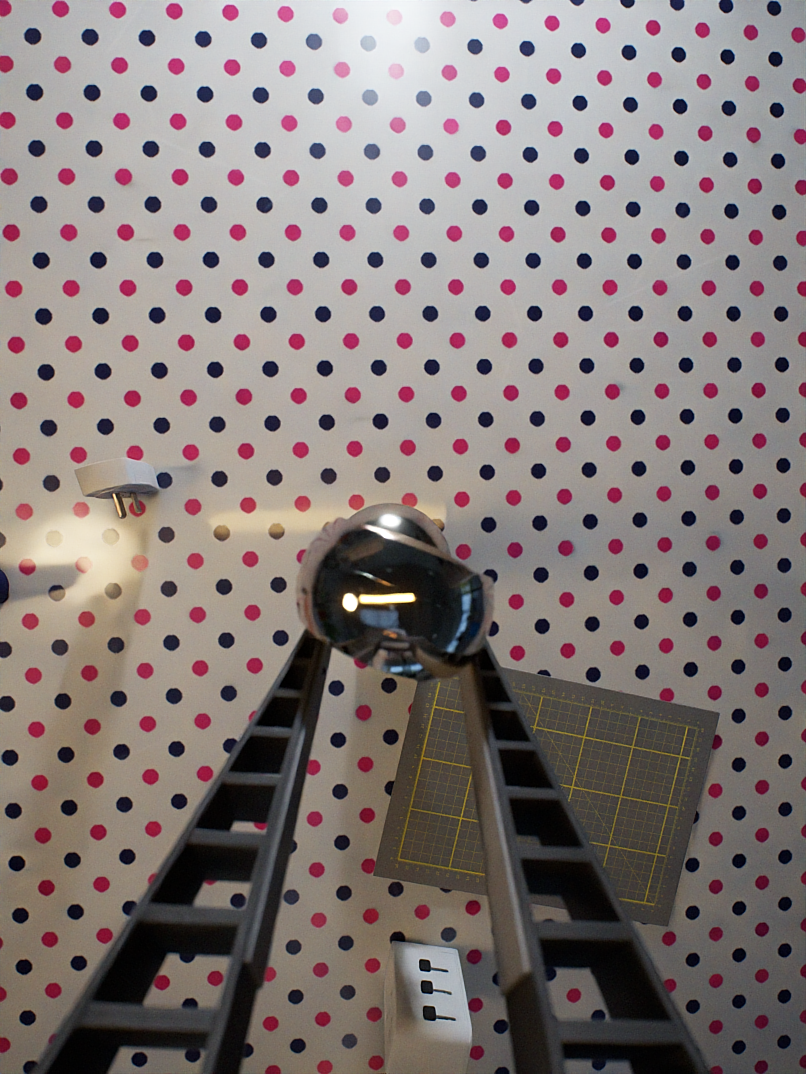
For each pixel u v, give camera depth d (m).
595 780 0.373
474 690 0.105
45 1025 0.354
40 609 0.346
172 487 0.350
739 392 0.375
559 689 0.369
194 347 0.348
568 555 0.370
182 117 0.344
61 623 0.348
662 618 0.376
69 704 0.349
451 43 0.354
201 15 0.343
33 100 0.337
